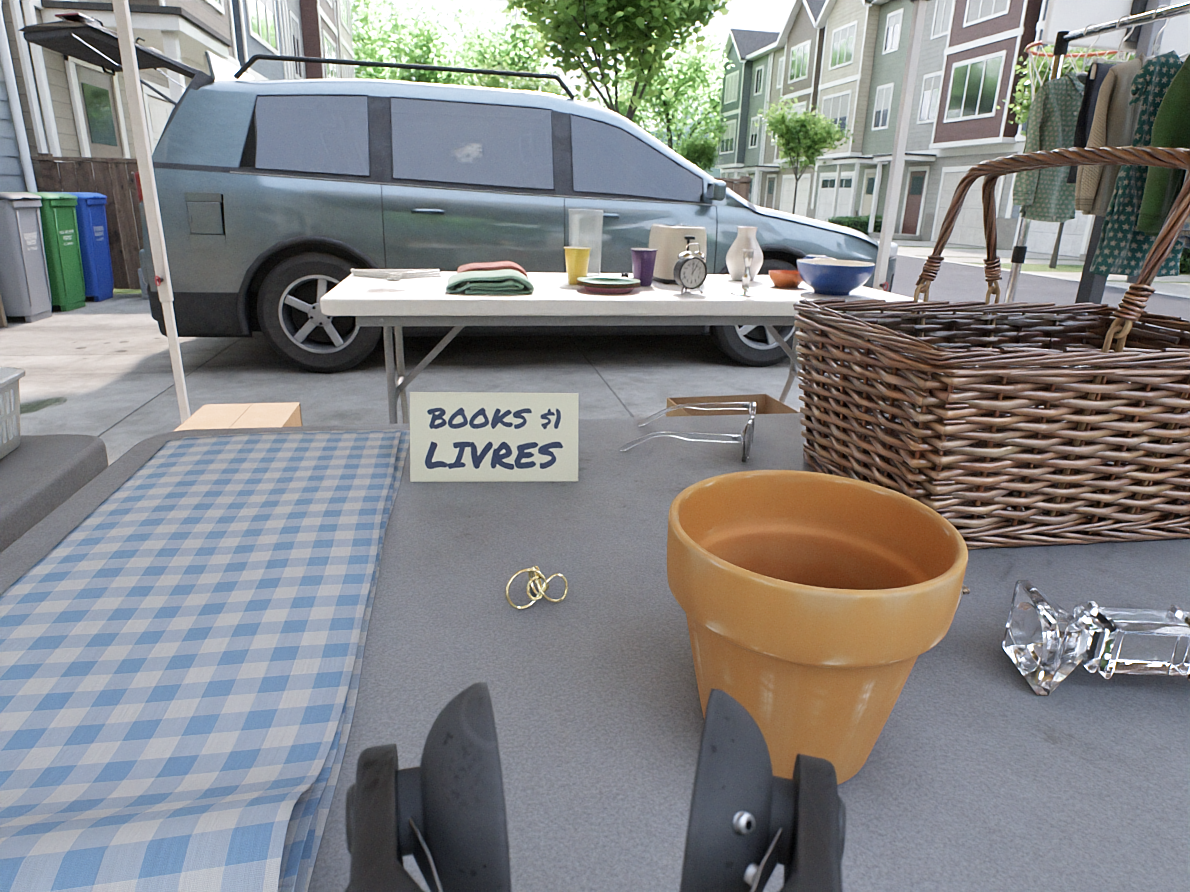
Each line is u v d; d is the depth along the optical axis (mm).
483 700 125
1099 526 627
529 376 4295
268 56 3868
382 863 103
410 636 477
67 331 5214
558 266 4235
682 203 4293
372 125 3961
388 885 100
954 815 348
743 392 4085
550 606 517
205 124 3810
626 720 406
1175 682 451
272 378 4078
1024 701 431
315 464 748
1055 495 606
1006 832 339
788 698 328
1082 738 401
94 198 6613
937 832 338
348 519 625
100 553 558
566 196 4159
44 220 5720
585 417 3532
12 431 828
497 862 111
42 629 460
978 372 539
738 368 4668
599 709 414
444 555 585
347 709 405
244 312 3998
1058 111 1978
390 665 447
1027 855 327
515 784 359
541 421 740
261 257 3907
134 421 3269
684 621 504
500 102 4099
